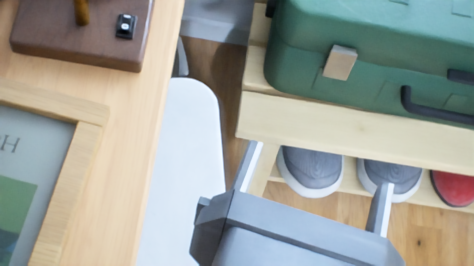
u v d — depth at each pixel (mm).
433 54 1116
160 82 821
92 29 811
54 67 814
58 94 783
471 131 1278
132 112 805
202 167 1040
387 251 492
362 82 1202
